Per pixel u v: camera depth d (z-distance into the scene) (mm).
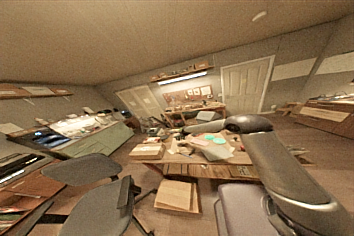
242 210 263
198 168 951
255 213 253
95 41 803
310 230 156
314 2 839
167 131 983
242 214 255
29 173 1019
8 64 890
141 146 757
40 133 1196
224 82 2005
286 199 173
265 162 190
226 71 1853
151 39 926
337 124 1192
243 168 830
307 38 1412
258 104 2276
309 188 161
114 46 925
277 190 183
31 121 1375
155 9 612
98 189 795
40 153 1359
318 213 149
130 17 636
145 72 2050
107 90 2501
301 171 171
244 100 2247
